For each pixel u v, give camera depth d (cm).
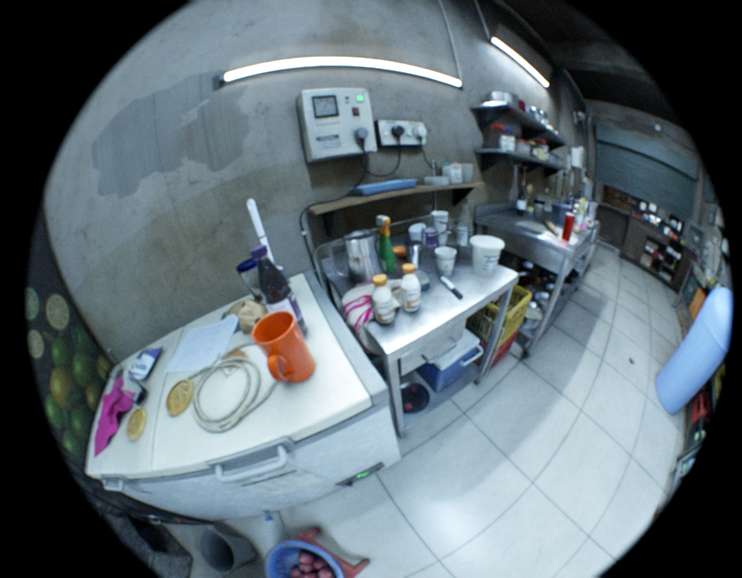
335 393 34.1
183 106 27.1
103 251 29.3
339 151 58.9
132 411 25.0
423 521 56.5
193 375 37.8
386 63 49.3
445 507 60.6
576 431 67.6
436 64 57.4
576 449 59.2
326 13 24.2
